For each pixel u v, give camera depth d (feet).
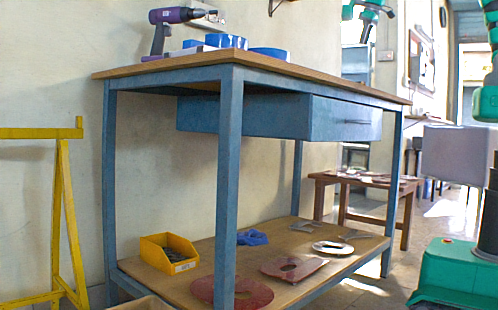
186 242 3.648
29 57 2.862
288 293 3.044
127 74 2.898
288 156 6.021
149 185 3.994
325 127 3.013
